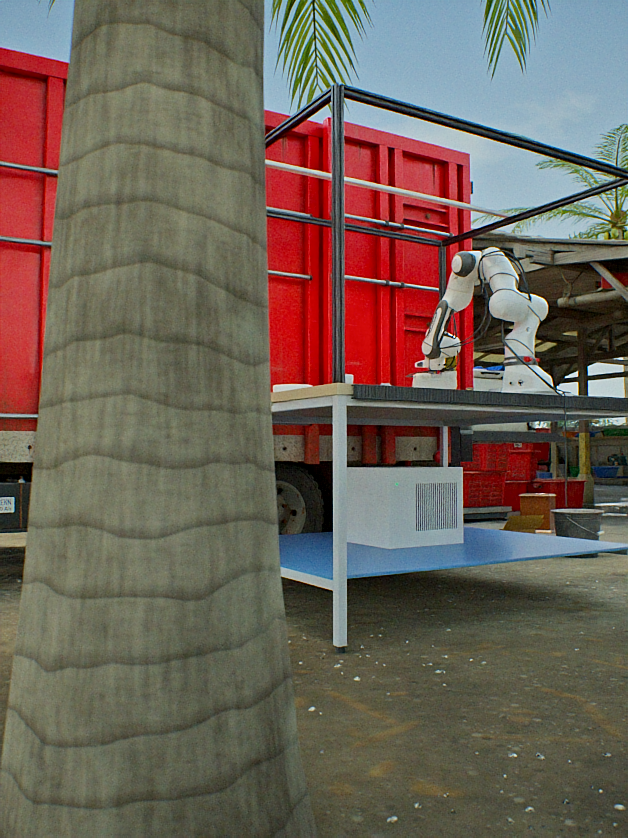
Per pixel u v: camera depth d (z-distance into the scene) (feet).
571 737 5.298
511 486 26.717
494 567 13.503
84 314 3.347
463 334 14.735
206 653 3.198
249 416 3.515
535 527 19.045
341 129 7.868
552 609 9.776
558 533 14.918
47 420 3.445
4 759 3.335
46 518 3.350
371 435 13.899
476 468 22.860
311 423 12.292
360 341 13.638
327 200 13.250
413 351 14.227
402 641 8.149
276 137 9.076
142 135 3.375
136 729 3.073
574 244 20.425
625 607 9.843
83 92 3.525
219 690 3.217
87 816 3.031
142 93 3.399
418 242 13.542
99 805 3.027
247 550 3.425
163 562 3.201
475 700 6.149
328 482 14.251
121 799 3.015
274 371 13.136
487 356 50.482
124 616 3.130
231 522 3.377
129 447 3.222
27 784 3.169
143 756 3.063
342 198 7.840
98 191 3.396
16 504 11.094
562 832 3.934
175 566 3.212
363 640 8.201
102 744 3.065
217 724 3.184
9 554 15.225
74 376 3.327
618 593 10.849
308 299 13.350
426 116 8.456
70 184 3.516
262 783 3.303
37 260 11.213
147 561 3.184
